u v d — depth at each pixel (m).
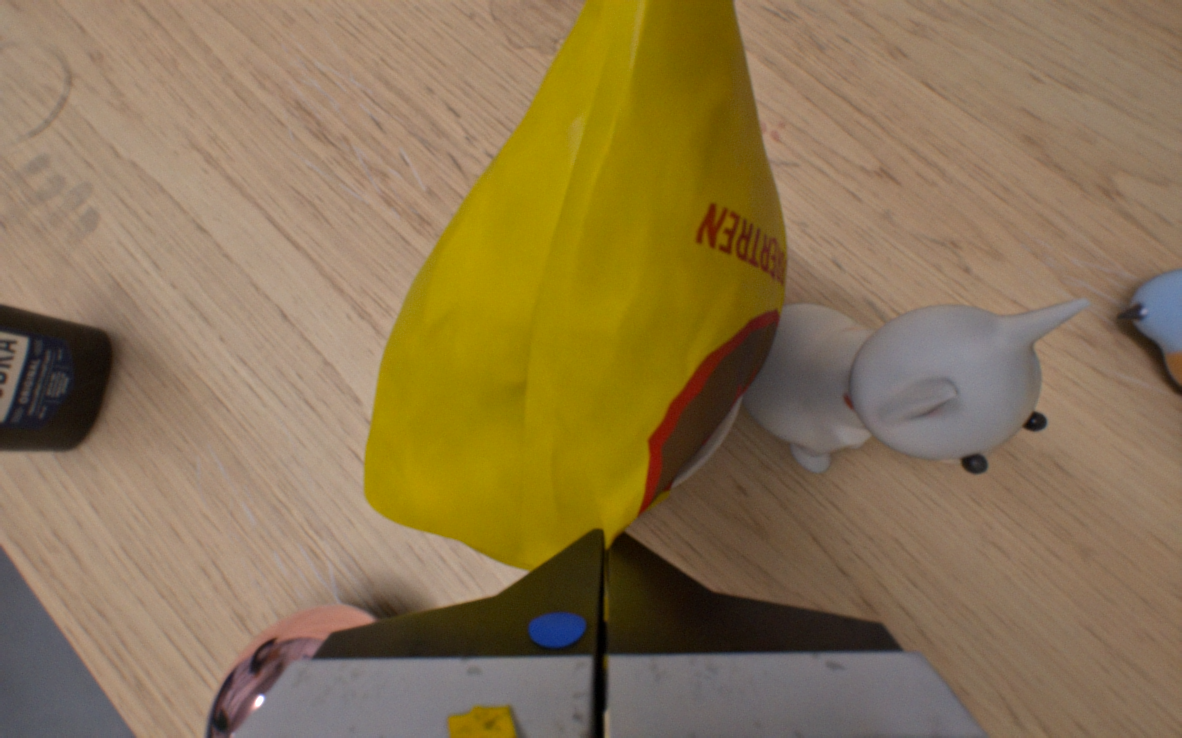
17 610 1.085
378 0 0.289
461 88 0.274
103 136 0.282
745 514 0.222
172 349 0.254
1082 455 0.218
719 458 0.227
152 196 0.272
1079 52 0.256
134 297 0.261
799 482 0.223
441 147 0.268
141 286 0.262
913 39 0.263
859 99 0.258
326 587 0.226
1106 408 0.222
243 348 0.252
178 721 0.219
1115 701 0.200
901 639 0.209
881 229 0.244
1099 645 0.204
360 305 0.252
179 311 0.258
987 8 0.264
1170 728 0.197
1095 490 0.215
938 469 0.221
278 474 0.238
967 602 0.210
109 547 0.236
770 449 0.227
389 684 0.058
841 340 0.159
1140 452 0.217
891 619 0.210
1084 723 0.199
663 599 0.079
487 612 0.076
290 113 0.277
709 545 0.220
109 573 0.234
